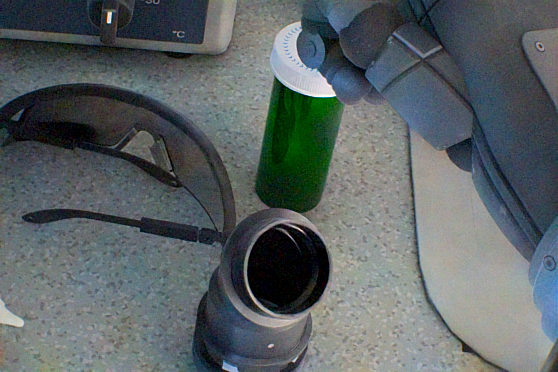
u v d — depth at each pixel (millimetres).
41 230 749
